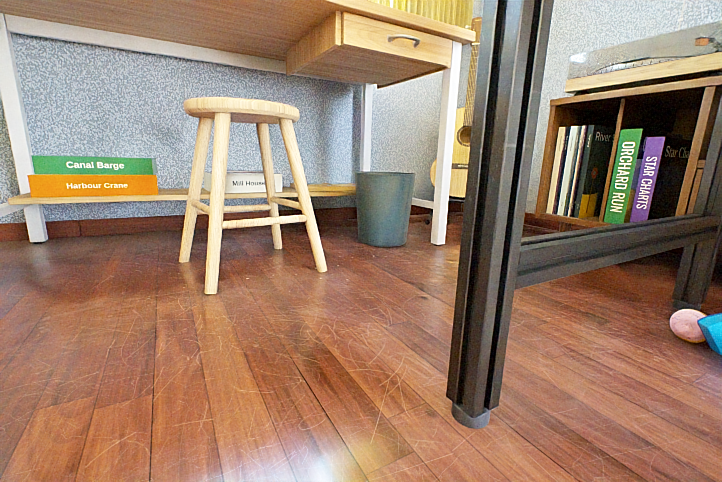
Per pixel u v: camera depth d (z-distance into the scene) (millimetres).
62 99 1213
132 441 390
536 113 353
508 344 624
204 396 466
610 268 1111
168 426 413
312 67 1248
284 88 1574
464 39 1147
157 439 394
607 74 1094
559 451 394
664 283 981
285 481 348
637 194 1068
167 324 659
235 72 1461
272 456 376
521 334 662
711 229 742
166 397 462
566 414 453
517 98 334
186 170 1448
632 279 1008
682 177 1112
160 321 670
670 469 375
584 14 1541
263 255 1138
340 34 972
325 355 572
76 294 784
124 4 955
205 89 1421
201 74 1403
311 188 1431
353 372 529
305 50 1166
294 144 920
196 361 544
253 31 1132
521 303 810
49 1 950
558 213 1276
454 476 359
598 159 1201
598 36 1501
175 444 388
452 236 1517
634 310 790
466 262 397
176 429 409
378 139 1870
